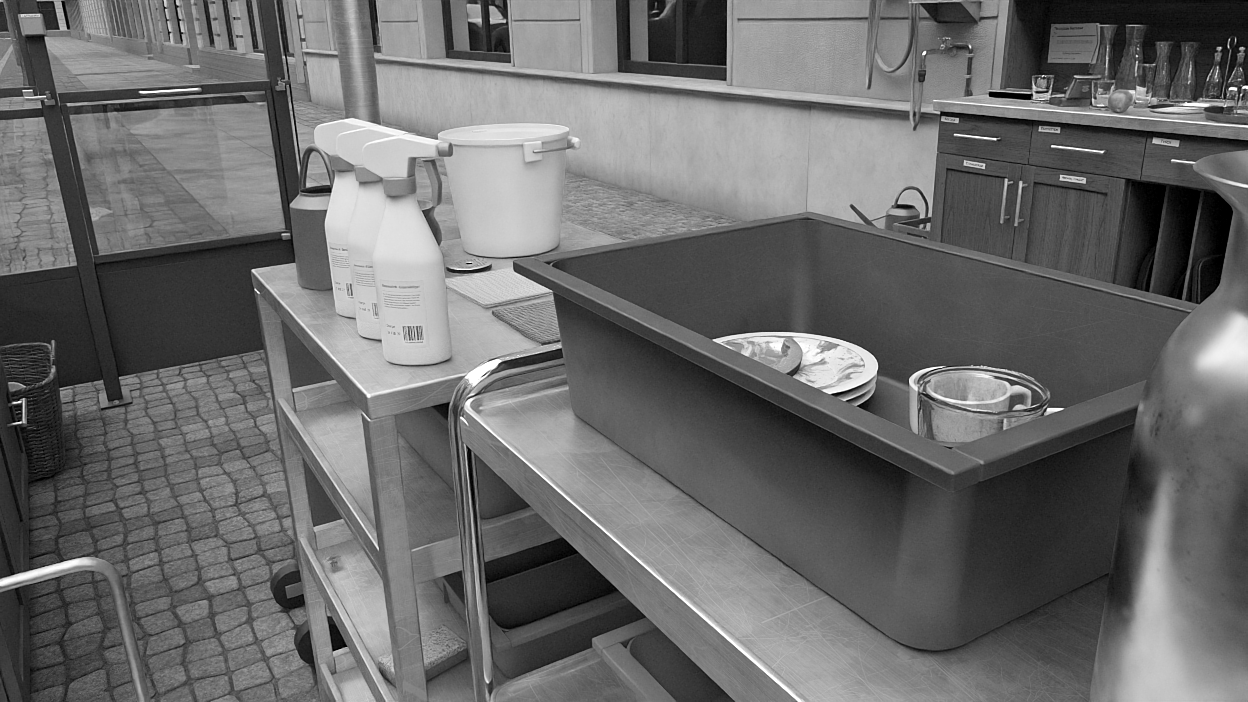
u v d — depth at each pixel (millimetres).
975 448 502
